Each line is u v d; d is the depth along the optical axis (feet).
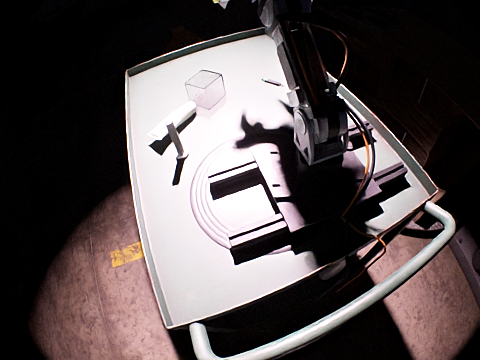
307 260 1.432
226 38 3.088
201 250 1.525
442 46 3.292
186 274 1.437
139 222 1.553
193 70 2.769
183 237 1.585
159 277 1.430
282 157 1.699
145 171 1.934
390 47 3.019
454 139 3.492
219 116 2.223
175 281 1.412
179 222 1.650
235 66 2.723
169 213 1.696
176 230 1.617
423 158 3.511
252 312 3.116
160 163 1.967
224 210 1.678
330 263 1.291
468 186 4.062
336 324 0.974
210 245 1.541
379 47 3.405
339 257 1.306
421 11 5.374
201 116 2.247
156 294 1.258
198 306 1.315
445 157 4.022
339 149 1.423
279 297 3.213
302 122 1.272
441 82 2.492
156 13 12.685
